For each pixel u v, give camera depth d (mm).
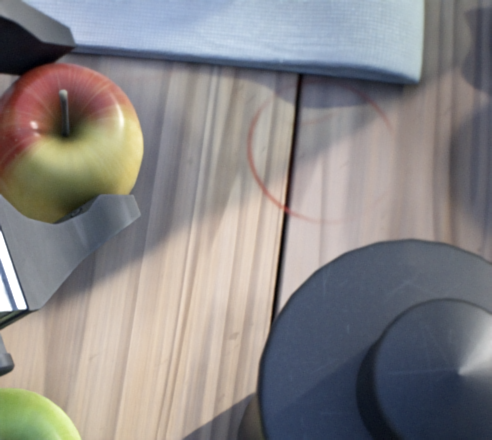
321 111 513
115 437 484
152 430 485
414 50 512
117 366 490
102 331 493
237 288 497
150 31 515
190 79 516
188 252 500
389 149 510
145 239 501
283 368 340
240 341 492
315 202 505
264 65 516
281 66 516
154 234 502
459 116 513
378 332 339
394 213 504
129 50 515
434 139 511
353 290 344
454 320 311
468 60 519
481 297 343
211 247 500
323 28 511
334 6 511
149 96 514
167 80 516
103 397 487
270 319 496
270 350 342
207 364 490
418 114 513
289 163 521
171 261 499
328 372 338
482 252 501
